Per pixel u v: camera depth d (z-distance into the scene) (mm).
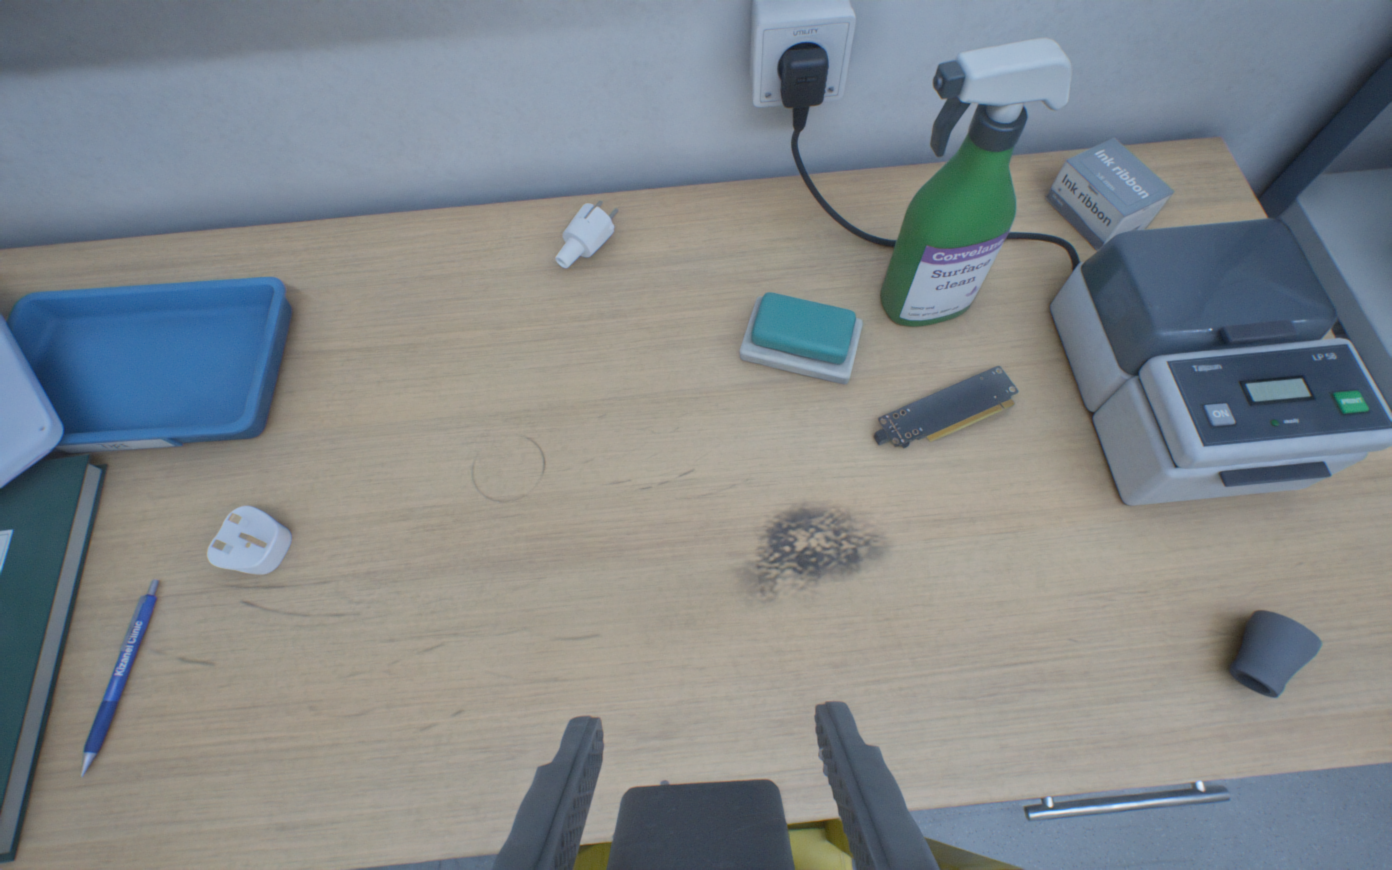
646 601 562
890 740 514
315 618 564
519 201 746
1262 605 547
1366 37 680
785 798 500
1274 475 513
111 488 618
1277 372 513
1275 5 641
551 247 718
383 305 693
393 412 642
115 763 523
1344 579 554
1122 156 680
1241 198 719
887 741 514
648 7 589
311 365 666
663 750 516
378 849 494
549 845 180
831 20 571
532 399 643
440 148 696
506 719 528
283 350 674
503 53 613
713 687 533
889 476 601
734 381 645
